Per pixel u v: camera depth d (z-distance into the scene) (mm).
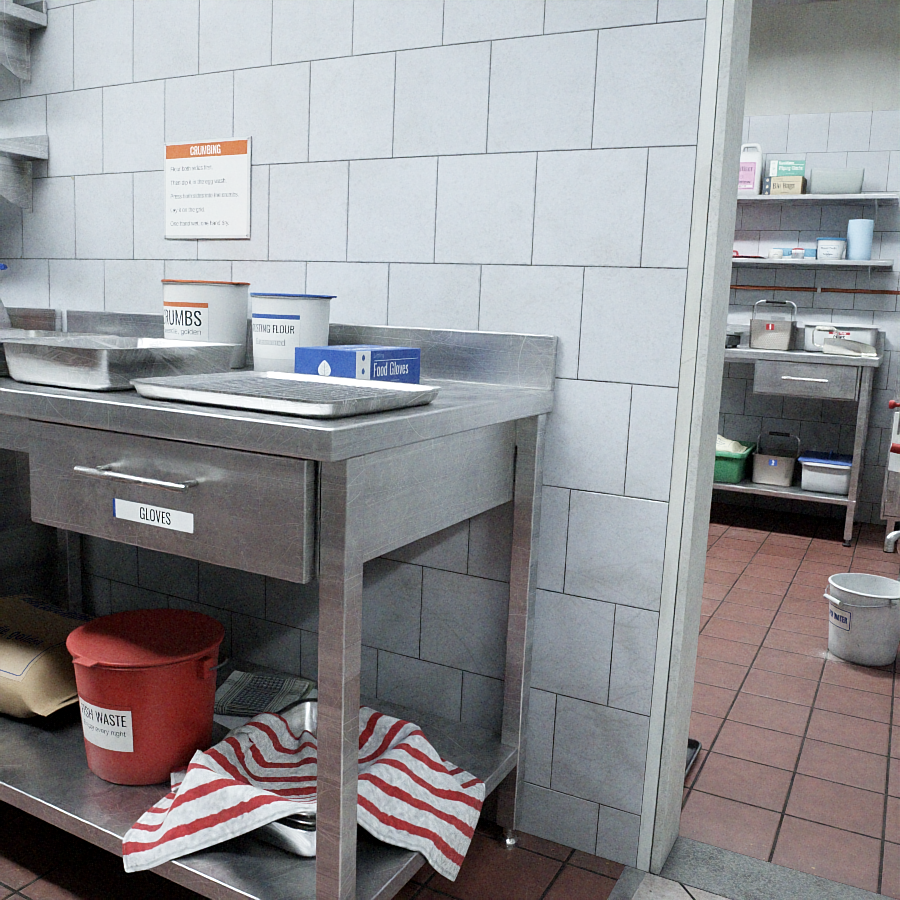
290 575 1073
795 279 4678
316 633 1949
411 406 1244
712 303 1470
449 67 1634
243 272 1919
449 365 1686
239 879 1244
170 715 1460
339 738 1097
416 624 1821
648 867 1647
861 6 4365
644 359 1531
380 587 1851
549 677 1693
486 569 1728
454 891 1572
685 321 1493
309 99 1788
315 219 1815
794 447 4786
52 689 1668
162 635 1536
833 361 4035
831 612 2770
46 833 1678
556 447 1628
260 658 2035
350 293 1797
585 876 1629
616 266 1535
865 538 4317
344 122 1754
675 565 1553
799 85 4549
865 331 4259
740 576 3596
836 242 4357
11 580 2159
